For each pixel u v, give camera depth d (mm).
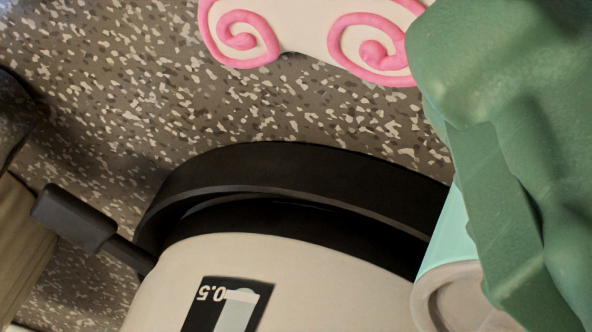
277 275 327
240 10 290
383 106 320
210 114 357
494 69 91
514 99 90
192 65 340
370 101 320
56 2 341
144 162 397
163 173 397
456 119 94
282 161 343
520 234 75
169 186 376
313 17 283
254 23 289
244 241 341
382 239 334
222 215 356
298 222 339
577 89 86
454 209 243
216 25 298
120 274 479
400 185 333
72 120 393
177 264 353
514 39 90
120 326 524
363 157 339
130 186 414
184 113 362
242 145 358
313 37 289
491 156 87
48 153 419
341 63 290
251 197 359
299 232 336
